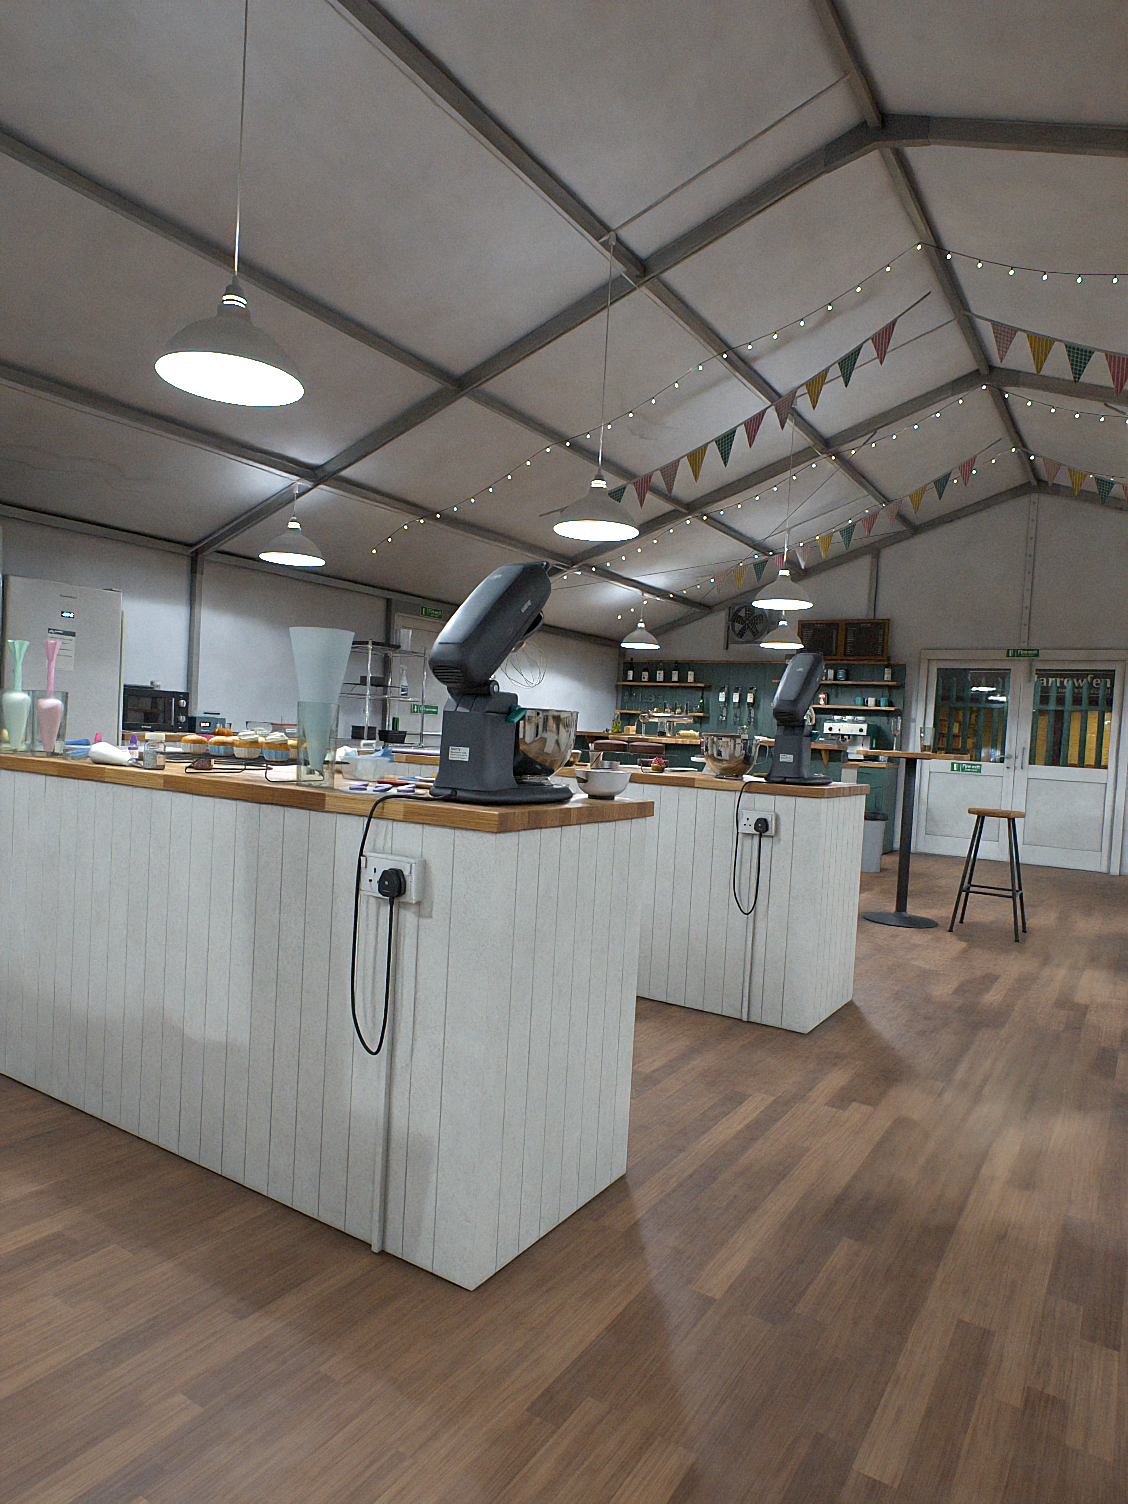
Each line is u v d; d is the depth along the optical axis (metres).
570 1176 2.067
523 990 1.860
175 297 4.120
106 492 5.544
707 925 3.682
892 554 9.932
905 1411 1.525
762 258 4.795
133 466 5.343
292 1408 1.457
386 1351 1.601
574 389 5.614
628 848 2.194
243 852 2.127
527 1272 1.856
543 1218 1.982
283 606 7.203
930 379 6.568
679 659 11.261
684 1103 2.755
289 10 3.003
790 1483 1.363
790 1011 3.503
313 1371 1.542
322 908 1.992
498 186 3.924
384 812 1.880
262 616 7.038
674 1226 2.061
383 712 8.176
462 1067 1.790
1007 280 5.113
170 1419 1.421
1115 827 8.806
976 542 9.488
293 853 2.039
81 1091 2.476
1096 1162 2.507
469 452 6.074
